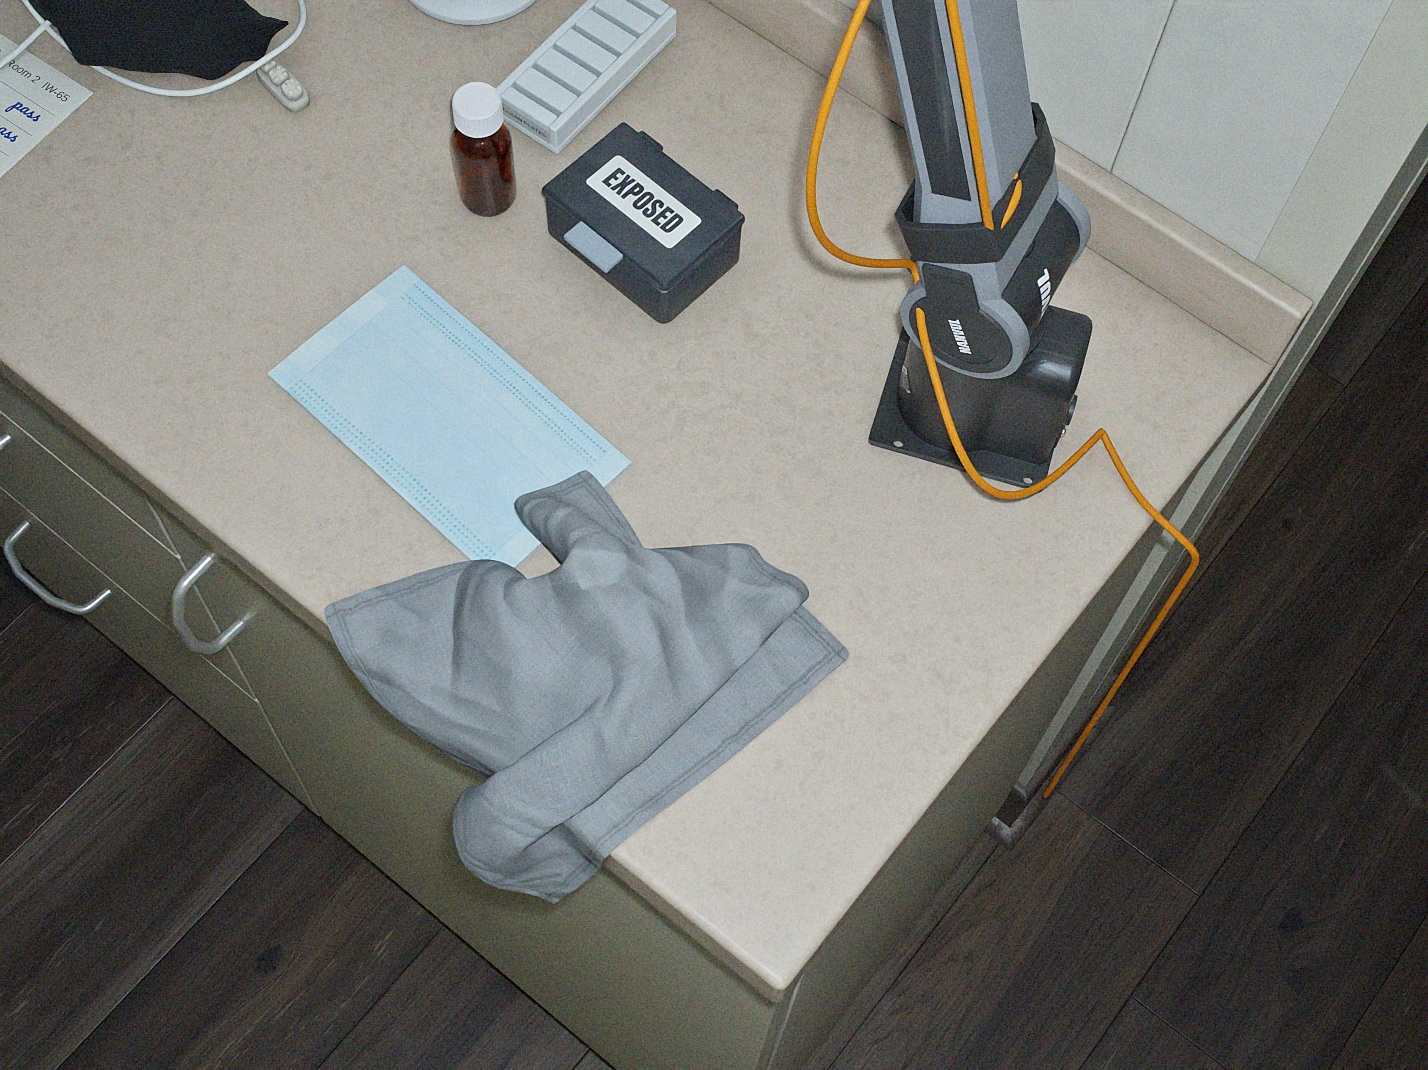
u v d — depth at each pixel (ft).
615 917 3.430
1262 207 3.016
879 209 3.337
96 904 5.549
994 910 5.640
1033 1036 5.475
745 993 3.149
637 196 3.164
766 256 3.283
